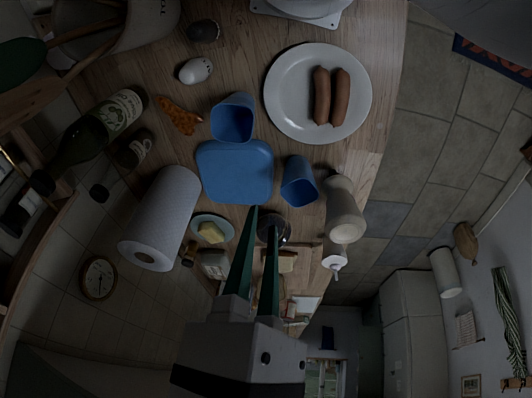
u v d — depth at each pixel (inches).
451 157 34.43
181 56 9.59
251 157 15.18
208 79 10.98
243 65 9.88
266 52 8.91
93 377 9.41
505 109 14.57
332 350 126.98
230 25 7.60
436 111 27.18
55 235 11.55
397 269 87.01
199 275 36.95
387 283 93.35
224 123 12.02
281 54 8.85
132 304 20.19
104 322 16.26
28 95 3.19
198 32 6.46
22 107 3.52
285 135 13.88
